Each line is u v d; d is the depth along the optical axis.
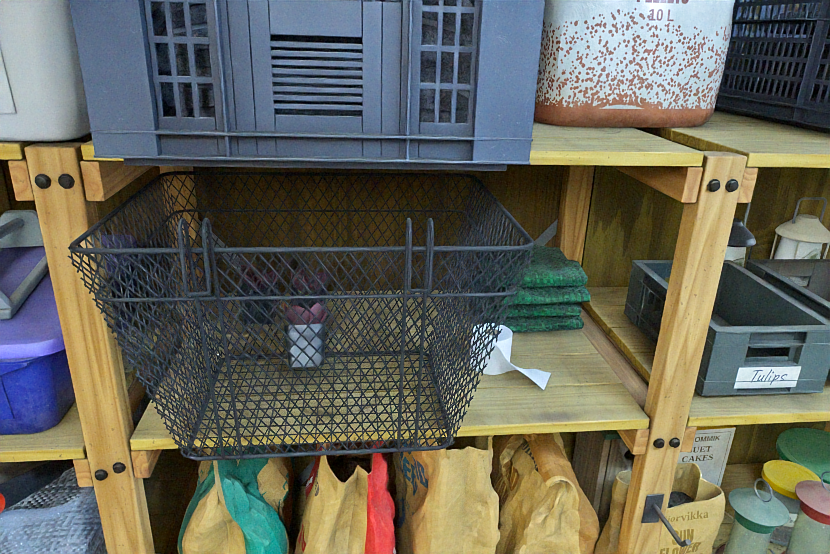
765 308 1.066
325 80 0.555
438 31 0.548
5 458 0.797
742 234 1.191
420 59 0.555
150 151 0.553
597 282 1.438
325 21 0.537
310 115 0.566
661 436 0.901
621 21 0.864
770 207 1.416
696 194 0.769
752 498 1.110
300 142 0.573
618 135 0.855
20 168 0.668
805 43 0.977
